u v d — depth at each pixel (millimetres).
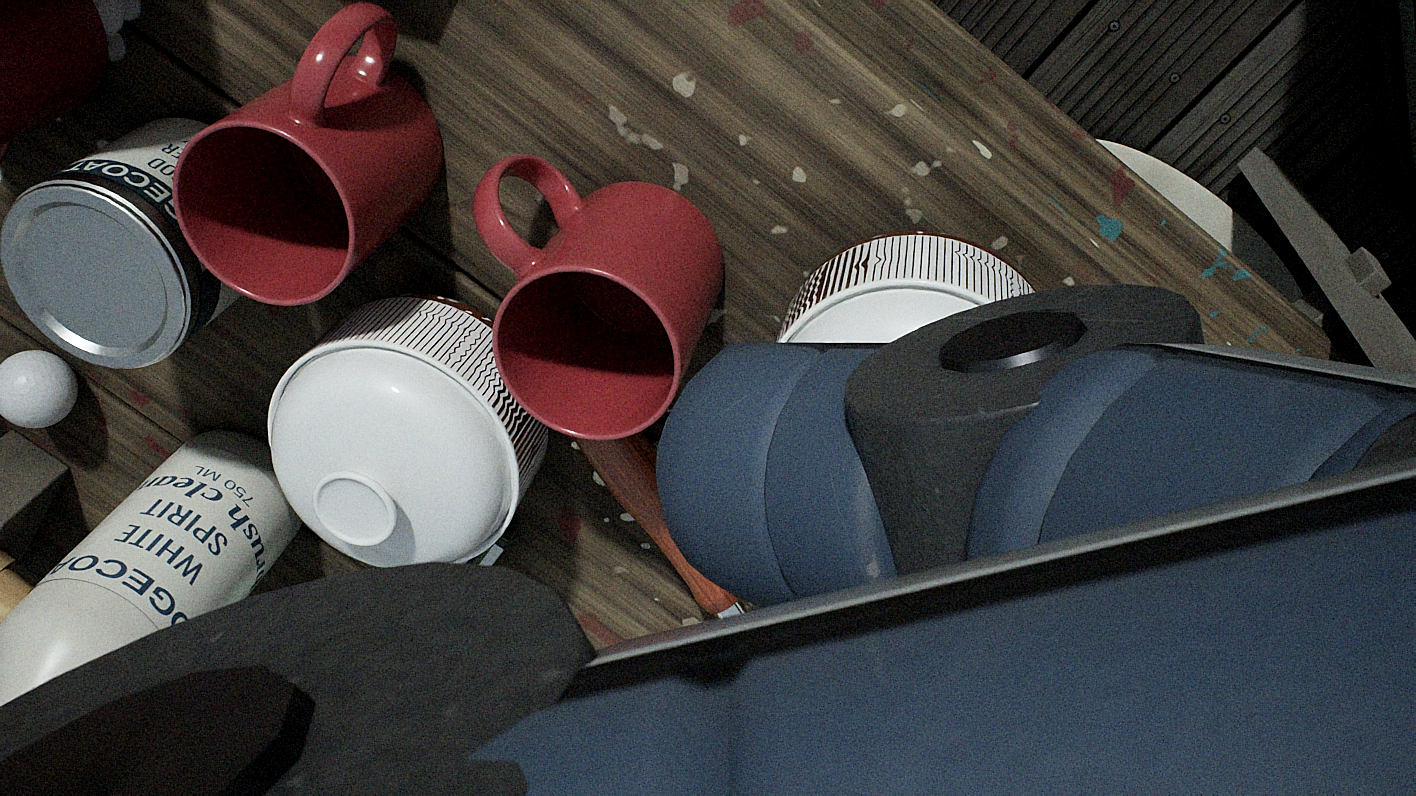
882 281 494
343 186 507
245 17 584
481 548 604
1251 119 1283
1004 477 57
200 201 540
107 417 722
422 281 634
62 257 552
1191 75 1273
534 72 567
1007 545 55
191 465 669
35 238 550
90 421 727
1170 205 1077
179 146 577
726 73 549
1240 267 1085
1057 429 55
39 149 643
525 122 580
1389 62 1129
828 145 556
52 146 640
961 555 62
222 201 555
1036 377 60
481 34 564
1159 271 1100
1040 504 55
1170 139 1309
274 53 589
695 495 78
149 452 729
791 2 535
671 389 519
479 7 558
